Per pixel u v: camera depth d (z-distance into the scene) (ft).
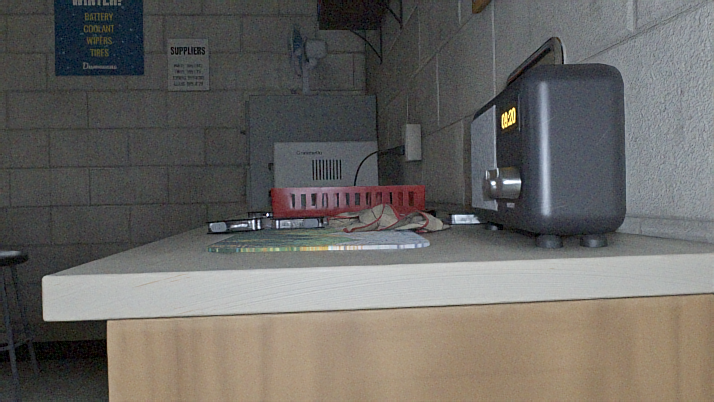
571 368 1.198
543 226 1.391
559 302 1.196
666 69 1.647
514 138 1.500
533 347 1.189
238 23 9.176
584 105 1.366
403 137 5.211
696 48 1.517
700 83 1.506
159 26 9.048
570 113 1.368
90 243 8.962
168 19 9.059
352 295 1.148
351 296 1.148
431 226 2.000
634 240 1.569
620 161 1.372
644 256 1.217
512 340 1.184
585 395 1.202
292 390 1.137
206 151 9.139
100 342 8.967
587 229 1.389
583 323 1.200
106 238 8.982
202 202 9.139
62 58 8.881
